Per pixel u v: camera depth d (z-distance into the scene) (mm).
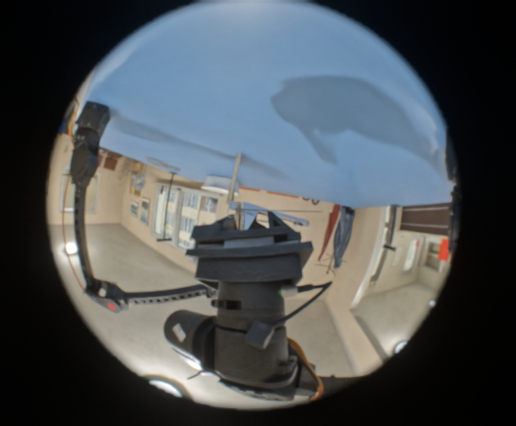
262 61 87
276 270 78
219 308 67
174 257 2075
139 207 2366
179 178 2154
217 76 116
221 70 104
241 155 422
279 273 76
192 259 96
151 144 374
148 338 368
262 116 208
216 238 101
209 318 75
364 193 513
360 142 185
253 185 1055
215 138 327
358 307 1111
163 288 1223
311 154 318
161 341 423
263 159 441
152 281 1243
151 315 675
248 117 218
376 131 131
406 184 220
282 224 133
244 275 79
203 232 107
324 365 311
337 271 1550
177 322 64
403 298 681
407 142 94
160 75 89
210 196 2018
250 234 100
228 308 67
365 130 145
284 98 150
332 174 417
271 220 140
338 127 174
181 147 410
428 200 185
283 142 294
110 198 2120
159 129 266
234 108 193
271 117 206
